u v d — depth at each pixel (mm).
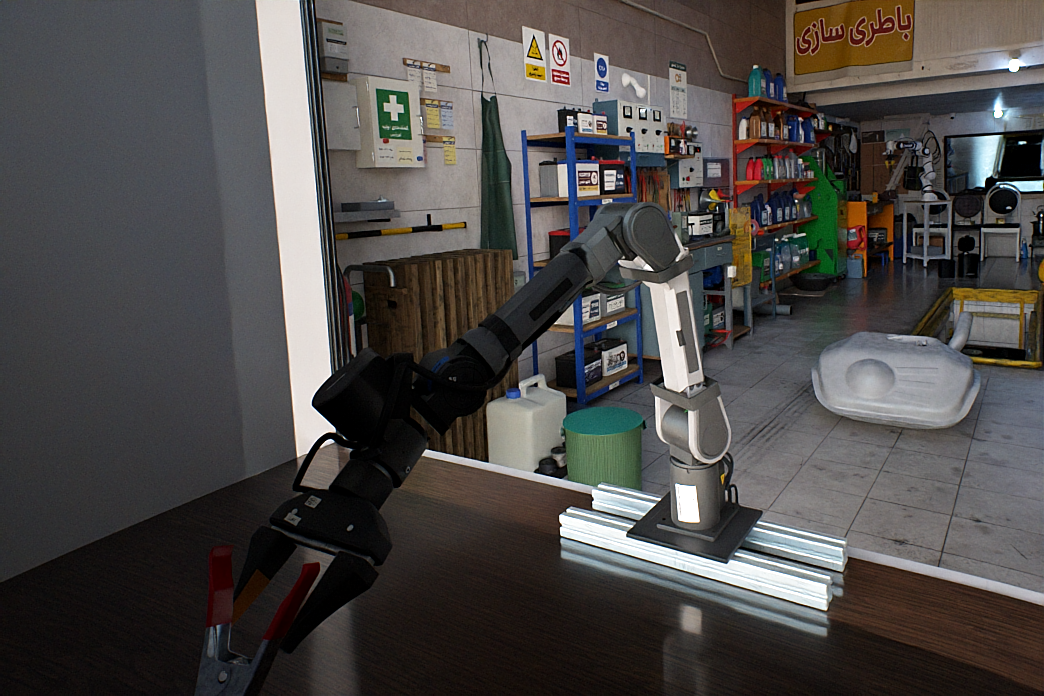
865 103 7976
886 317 5988
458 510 1045
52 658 782
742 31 6453
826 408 3696
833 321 5898
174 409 1097
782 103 6688
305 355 1296
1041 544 2306
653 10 4977
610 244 780
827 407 3425
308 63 1281
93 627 820
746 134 6327
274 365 1243
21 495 948
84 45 989
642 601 801
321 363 1326
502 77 3610
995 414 3523
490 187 3539
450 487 1126
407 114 2922
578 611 787
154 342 1070
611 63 4516
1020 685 663
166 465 1090
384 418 619
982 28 6523
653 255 790
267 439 1235
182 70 1097
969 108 9220
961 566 2187
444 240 3283
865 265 8394
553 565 883
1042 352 4577
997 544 2309
